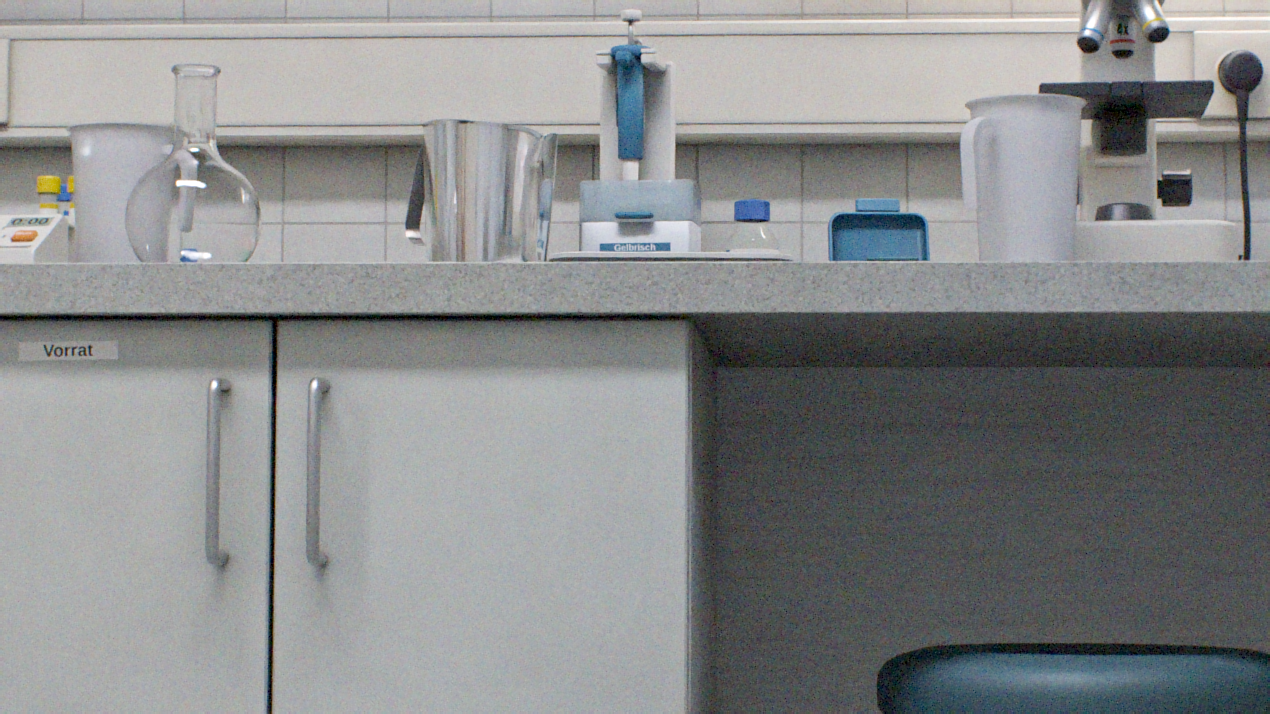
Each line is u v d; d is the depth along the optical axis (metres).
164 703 2.030
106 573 2.040
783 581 2.606
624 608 2.015
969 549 2.598
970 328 2.138
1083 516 2.594
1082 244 2.186
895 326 2.121
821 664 2.599
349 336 2.041
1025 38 2.567
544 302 2.013
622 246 2.294
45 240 2.140
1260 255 2.595
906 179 2.619
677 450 2.021
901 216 2.475
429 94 2.596
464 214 2.231
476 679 2.018
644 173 2.515
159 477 2.042
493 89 2.593
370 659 2.024
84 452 2.047
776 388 2.619
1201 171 2.603
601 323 2.031
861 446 2.611
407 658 2.022
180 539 2.038
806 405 2.617
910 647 2.595
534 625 2.018
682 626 2.012
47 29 2.622
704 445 2.292
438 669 2.020
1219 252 2.175
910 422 2.610
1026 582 2.593
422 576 2.026
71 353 2.052
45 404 2.051
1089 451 2.598
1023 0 2.625
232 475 2.039
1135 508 2.592
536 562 2.022
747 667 2.603
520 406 2.030
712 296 2.007
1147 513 2.591
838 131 2.571
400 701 2.020
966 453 2.605
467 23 2.601
